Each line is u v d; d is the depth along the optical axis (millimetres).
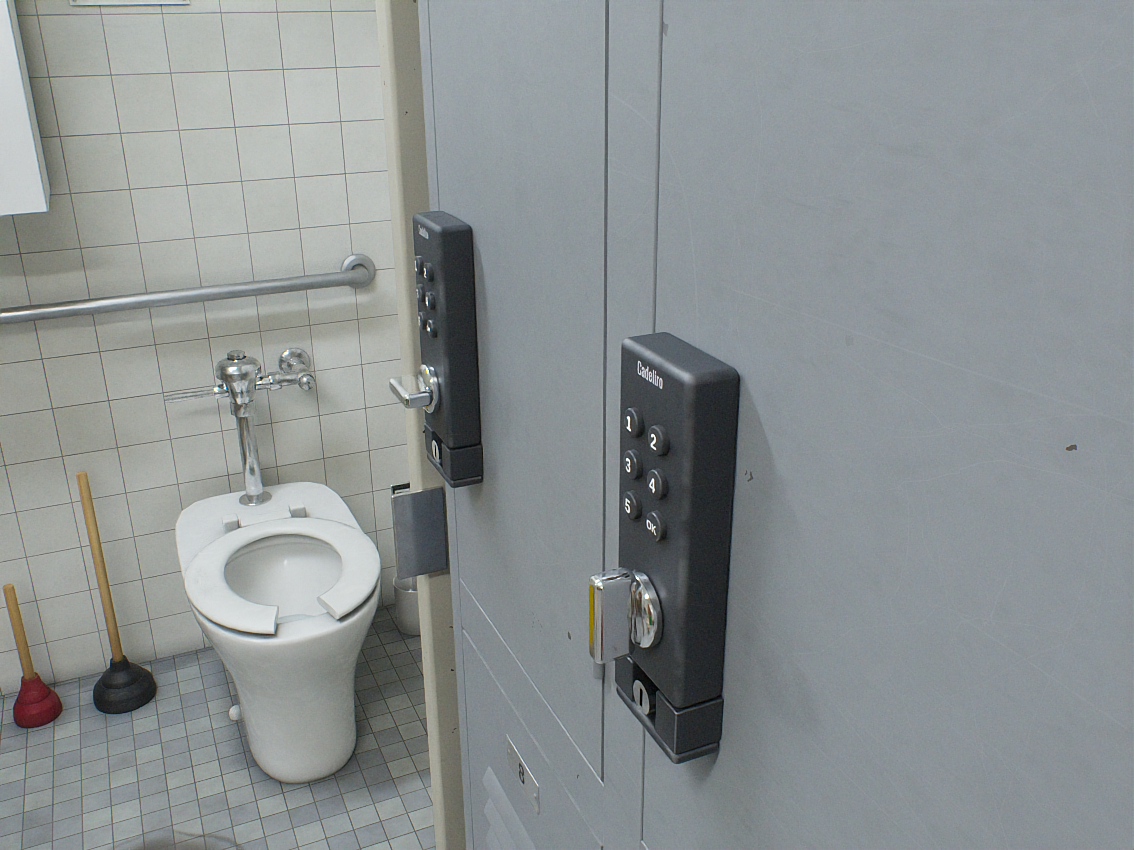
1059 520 267
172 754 2179
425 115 706
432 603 918
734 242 384
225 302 2277
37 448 2220
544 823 717
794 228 350
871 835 365
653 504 427
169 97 2095
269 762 2089
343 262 2353
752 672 423
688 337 427
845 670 364
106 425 2262
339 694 2044
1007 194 266
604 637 440
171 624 2480
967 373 288
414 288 812
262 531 2159
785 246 356
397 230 802
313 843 1945
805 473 367
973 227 278
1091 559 260
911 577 324
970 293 283
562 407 565
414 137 772
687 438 394
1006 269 270
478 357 685
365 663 2473
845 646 361
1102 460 252
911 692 333
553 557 616
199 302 2255
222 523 2199
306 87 2196
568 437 564
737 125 371
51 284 2123
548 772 691
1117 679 259
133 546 2378
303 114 2212
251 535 2144
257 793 2069
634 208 452
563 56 493
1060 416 262
